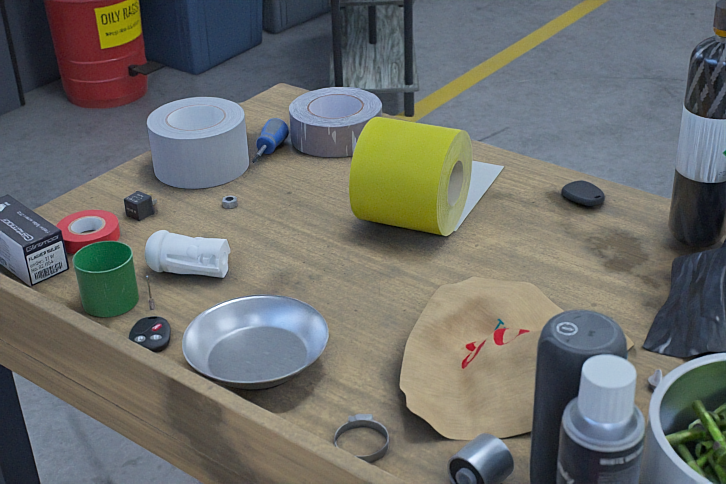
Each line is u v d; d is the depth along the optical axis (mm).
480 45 4141
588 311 907
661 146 3397
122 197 1466
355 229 1378
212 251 1267
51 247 1289
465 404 1081
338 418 1075
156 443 1085
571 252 1317
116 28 3632
